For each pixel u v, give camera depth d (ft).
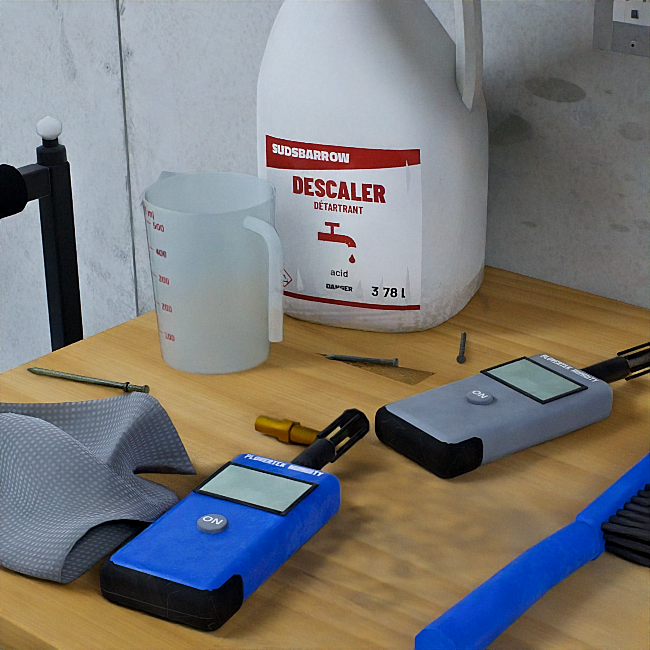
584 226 3.805
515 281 3.905
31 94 5.063
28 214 5.274
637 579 2.638
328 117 3.426
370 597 2.598
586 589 2.612
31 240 5.308
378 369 3.432
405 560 2.703
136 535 2.792
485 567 2.679
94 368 3.456
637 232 3.711
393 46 3.409
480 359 3.474
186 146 4.656
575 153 3.757
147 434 2.863
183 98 4.600
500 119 3.871
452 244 3.541
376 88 3.389
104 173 4.943
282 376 3.405
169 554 2.570
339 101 3.408
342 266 3.545
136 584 2.529
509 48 3.789
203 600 2.473
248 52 4.368
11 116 5.169
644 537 2.623
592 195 3.762
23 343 5.529
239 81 4.427
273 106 3.486
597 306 3.748
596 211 3.769
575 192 3.792
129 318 5.087
